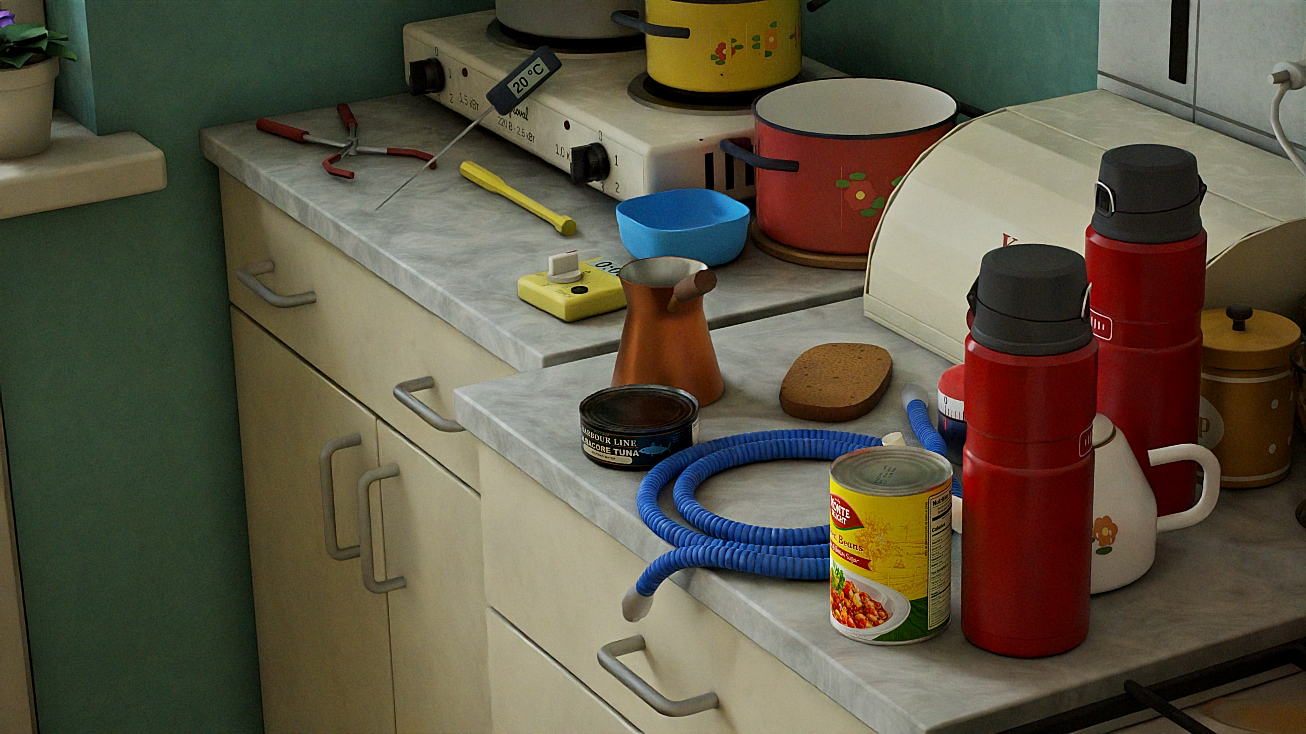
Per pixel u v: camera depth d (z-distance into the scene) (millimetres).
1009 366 1742
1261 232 2086
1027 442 1757
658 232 2434
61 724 3015
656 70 2648
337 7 2921
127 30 2820
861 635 1835
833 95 2587
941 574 1830
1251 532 1972
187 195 2903
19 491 2912
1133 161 1921
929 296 2281
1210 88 2326
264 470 2956
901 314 2315
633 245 2471
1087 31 2457
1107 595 1889
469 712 2610
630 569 2064
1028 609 1795
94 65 2814
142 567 3006
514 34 2872
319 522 2847
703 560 1930
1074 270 1737
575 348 2316
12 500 2915
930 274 2282
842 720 1842
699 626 1988
